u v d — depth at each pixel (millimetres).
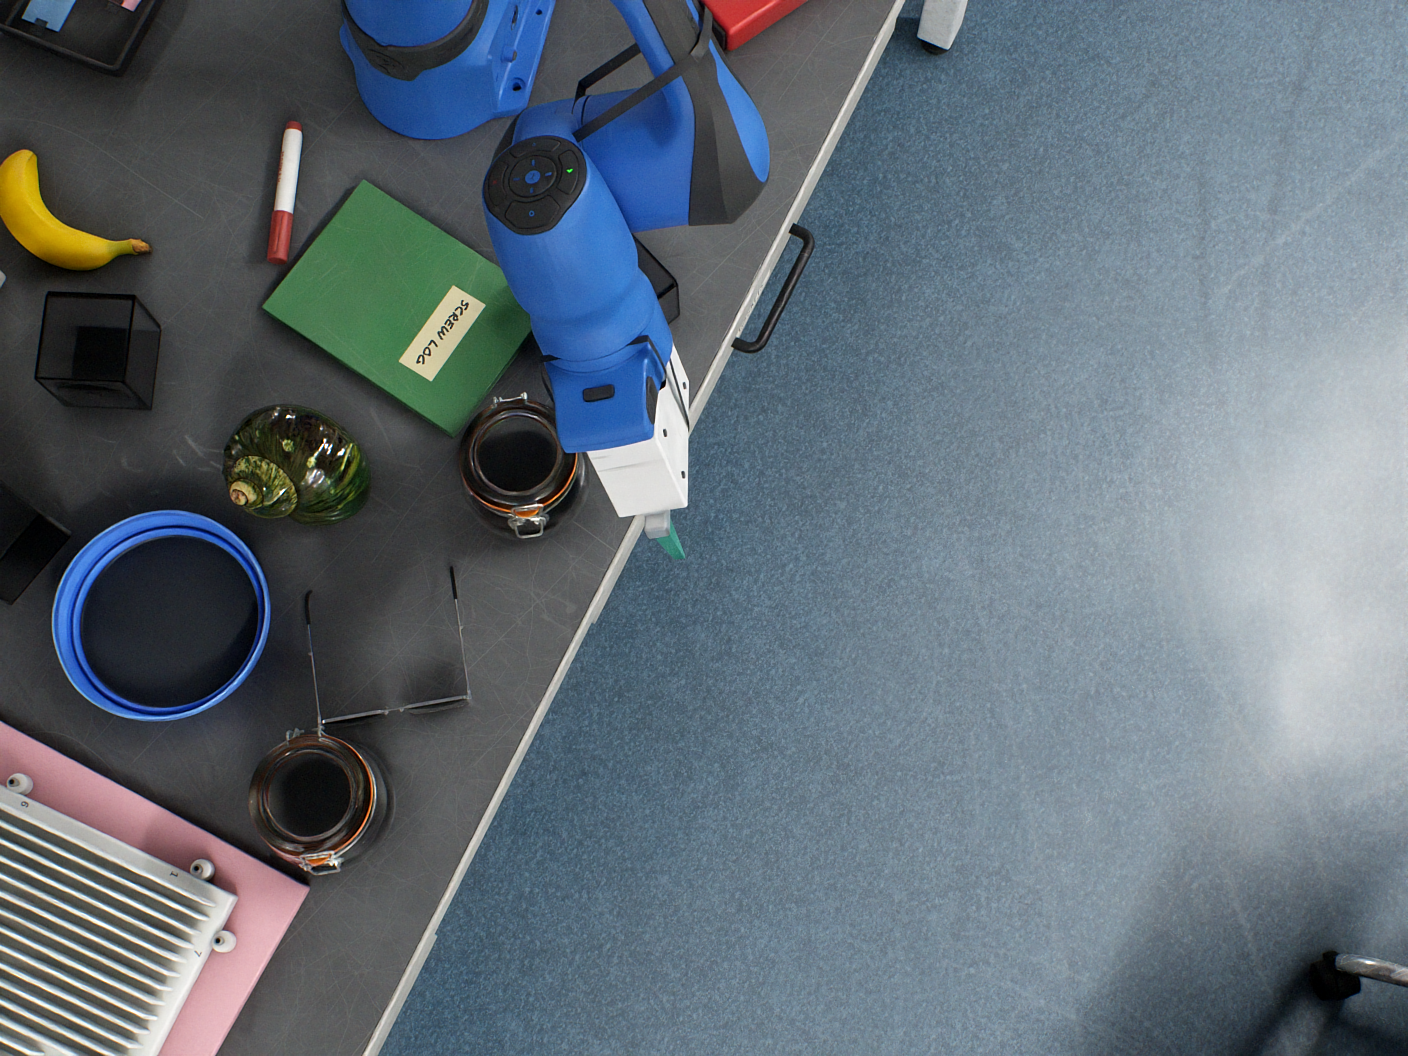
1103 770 2394
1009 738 2405
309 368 1639
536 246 1161
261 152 1691
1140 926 2345
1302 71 2635
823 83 1703
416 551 1597
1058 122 2620
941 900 2355
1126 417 2511
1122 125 2618
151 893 1475
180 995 1479
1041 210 2587
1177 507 2479
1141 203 2588
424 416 1626
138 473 1617
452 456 1618
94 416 1630
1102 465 2495
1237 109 2622
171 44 1718
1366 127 2613
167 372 1639
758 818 2382
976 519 2478
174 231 1672
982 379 2526
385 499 1609
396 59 1575
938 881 2361
